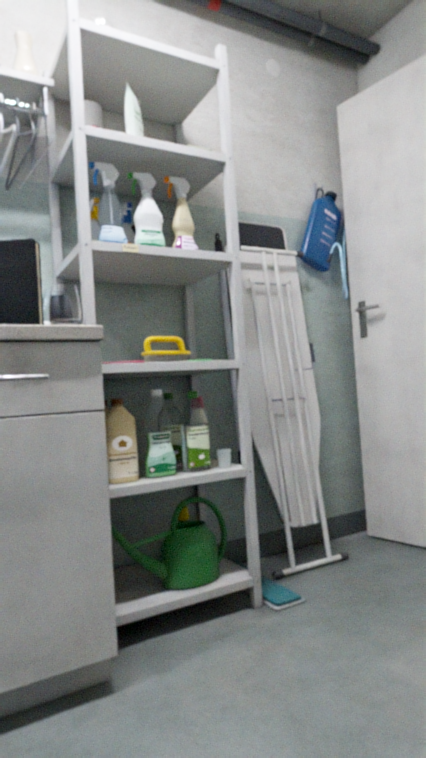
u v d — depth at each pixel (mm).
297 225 2342
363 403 2329
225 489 2072
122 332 1897
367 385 2310
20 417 1151
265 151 2276
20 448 1142
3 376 1095
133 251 1510
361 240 2314
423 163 2074
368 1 2273
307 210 2377
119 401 1535
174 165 1697
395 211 2178
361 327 2321
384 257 2225
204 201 2105
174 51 1623
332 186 2464
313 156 2415
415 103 2095
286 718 1092
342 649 1360
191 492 1996
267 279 2103
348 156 2356
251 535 1653
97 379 1238
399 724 1052
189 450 1630
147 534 1897
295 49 2399
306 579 1866
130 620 1441
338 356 2417
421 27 2253
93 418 1227
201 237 2088
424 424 2102
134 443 1536
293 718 1091
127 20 1984
